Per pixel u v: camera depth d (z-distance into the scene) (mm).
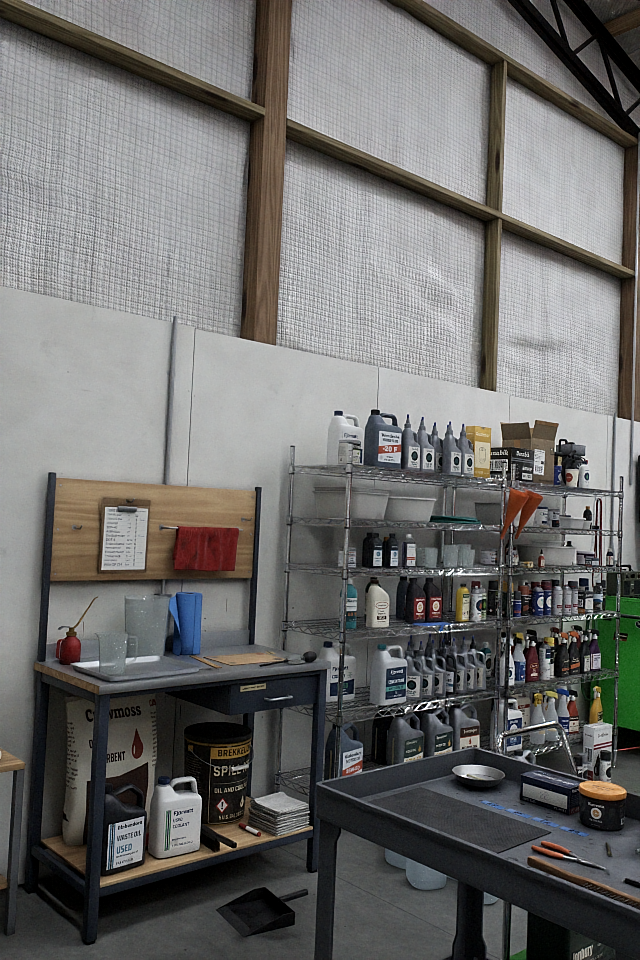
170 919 3192
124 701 3543
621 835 2099
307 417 4427
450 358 5378
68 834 3335
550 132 6144
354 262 4839
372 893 3489
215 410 4047
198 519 3923
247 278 4294
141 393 3786
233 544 3972
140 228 3928
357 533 4656
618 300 6760
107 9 3816
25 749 3424
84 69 3761
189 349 3954
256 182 4290
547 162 6097
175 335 3881
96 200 3783
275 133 4322
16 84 3559
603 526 6330
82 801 3349
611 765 5548
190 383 3956
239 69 4322
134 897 3360
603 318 6565
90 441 3623
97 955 2912
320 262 4667
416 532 4971
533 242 6000
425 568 4354
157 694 3825
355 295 4843
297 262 4558
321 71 4694
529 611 5138
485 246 5620
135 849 3155
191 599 3738
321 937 2161
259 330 4243
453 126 5416
